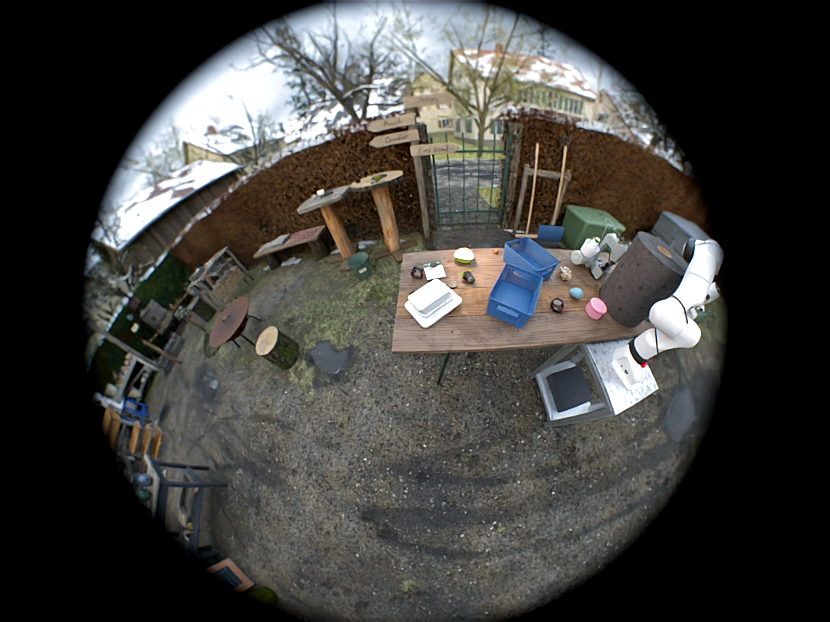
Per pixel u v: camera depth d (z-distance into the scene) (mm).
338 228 2149
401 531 765
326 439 1231
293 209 2460
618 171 1235
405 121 1314
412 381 1426
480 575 468
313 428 1296
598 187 1567
